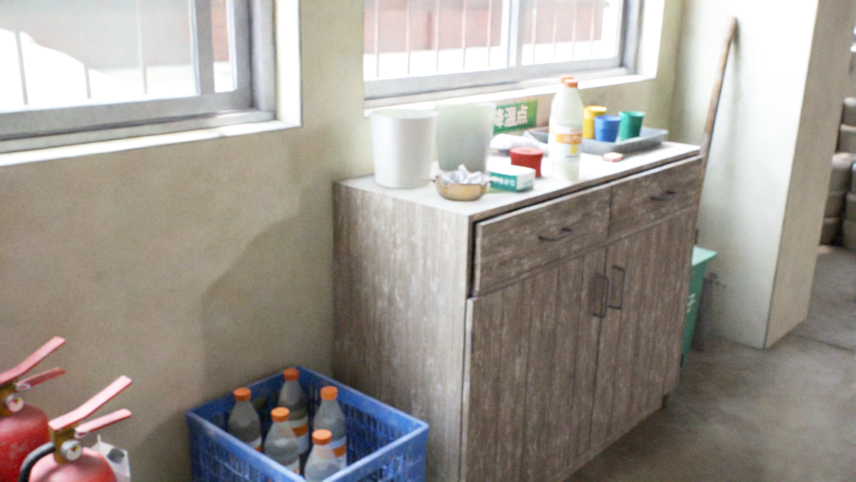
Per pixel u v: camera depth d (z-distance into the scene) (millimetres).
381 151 1848
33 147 1488
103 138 1583
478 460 1850
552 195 1888
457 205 1732
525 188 1876
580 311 2064
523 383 1928
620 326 2254
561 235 1850
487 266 1717
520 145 2215
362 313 1944
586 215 1985
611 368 2267
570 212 1926
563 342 2032
